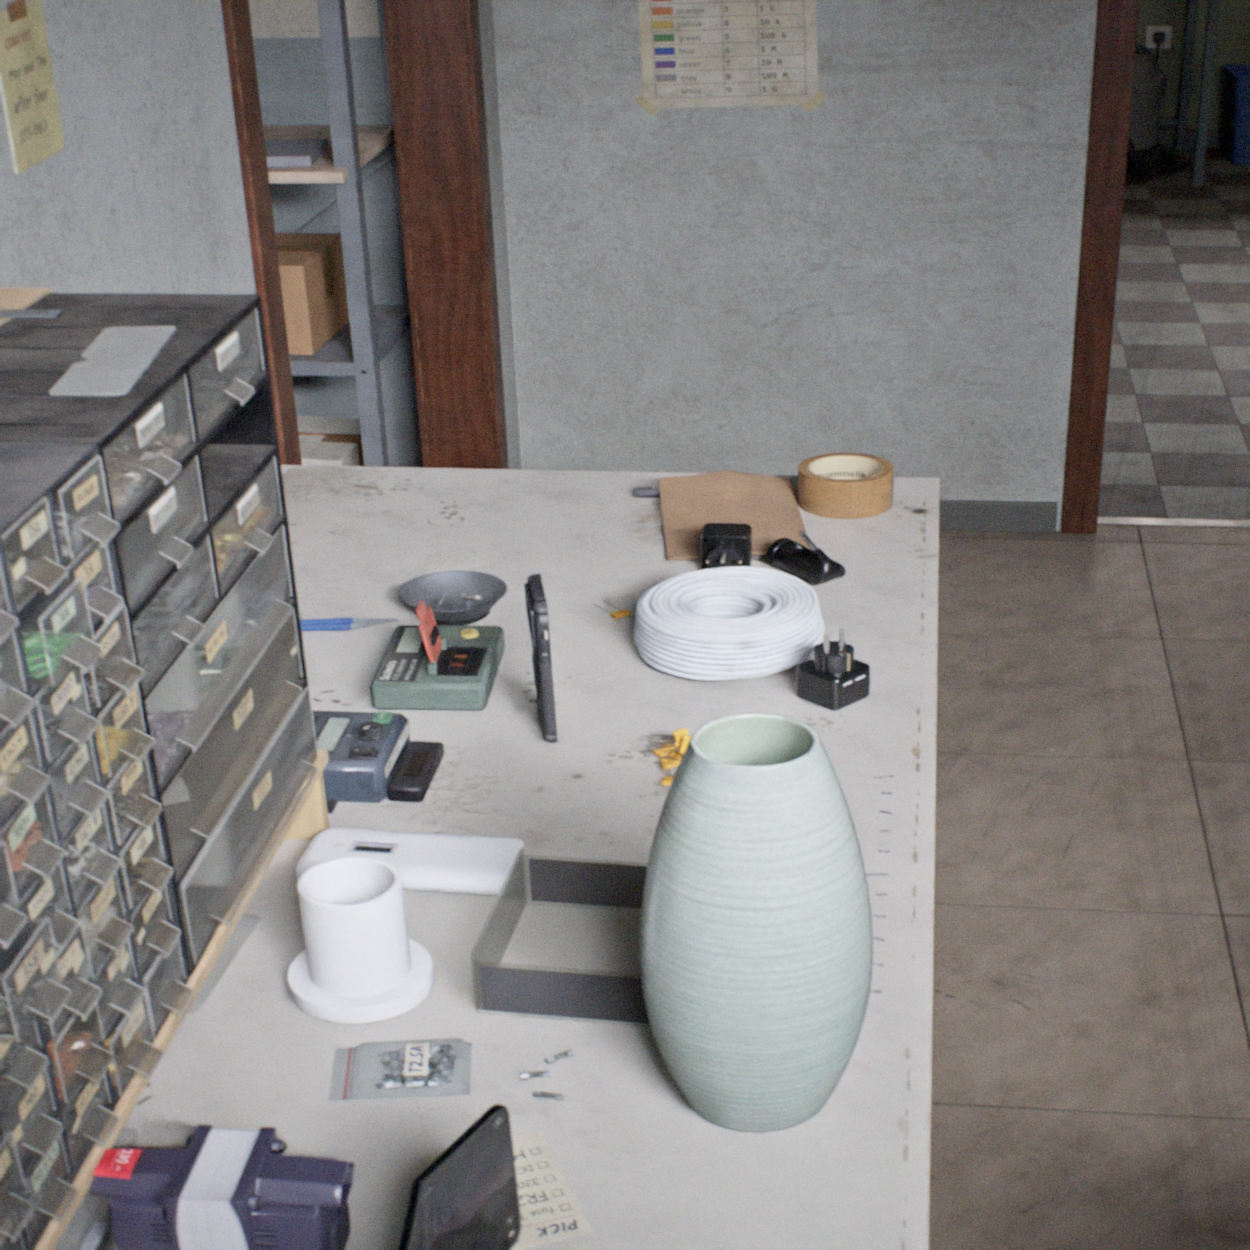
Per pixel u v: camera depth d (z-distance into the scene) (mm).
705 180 3826
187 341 1367
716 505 2328
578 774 1793
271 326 2488
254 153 2397
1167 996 2657
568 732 1865
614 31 3711
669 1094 1387
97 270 1987
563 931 1570
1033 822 3065
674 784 1262
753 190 3824
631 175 3837
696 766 1239
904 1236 1254
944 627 3692
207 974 1398
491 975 1519
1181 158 7135
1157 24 7109
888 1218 1270
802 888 1240
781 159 3790
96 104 1967
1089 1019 2616
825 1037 1292
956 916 2840
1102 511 4177
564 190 3867
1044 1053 2554
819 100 3727
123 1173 1202
